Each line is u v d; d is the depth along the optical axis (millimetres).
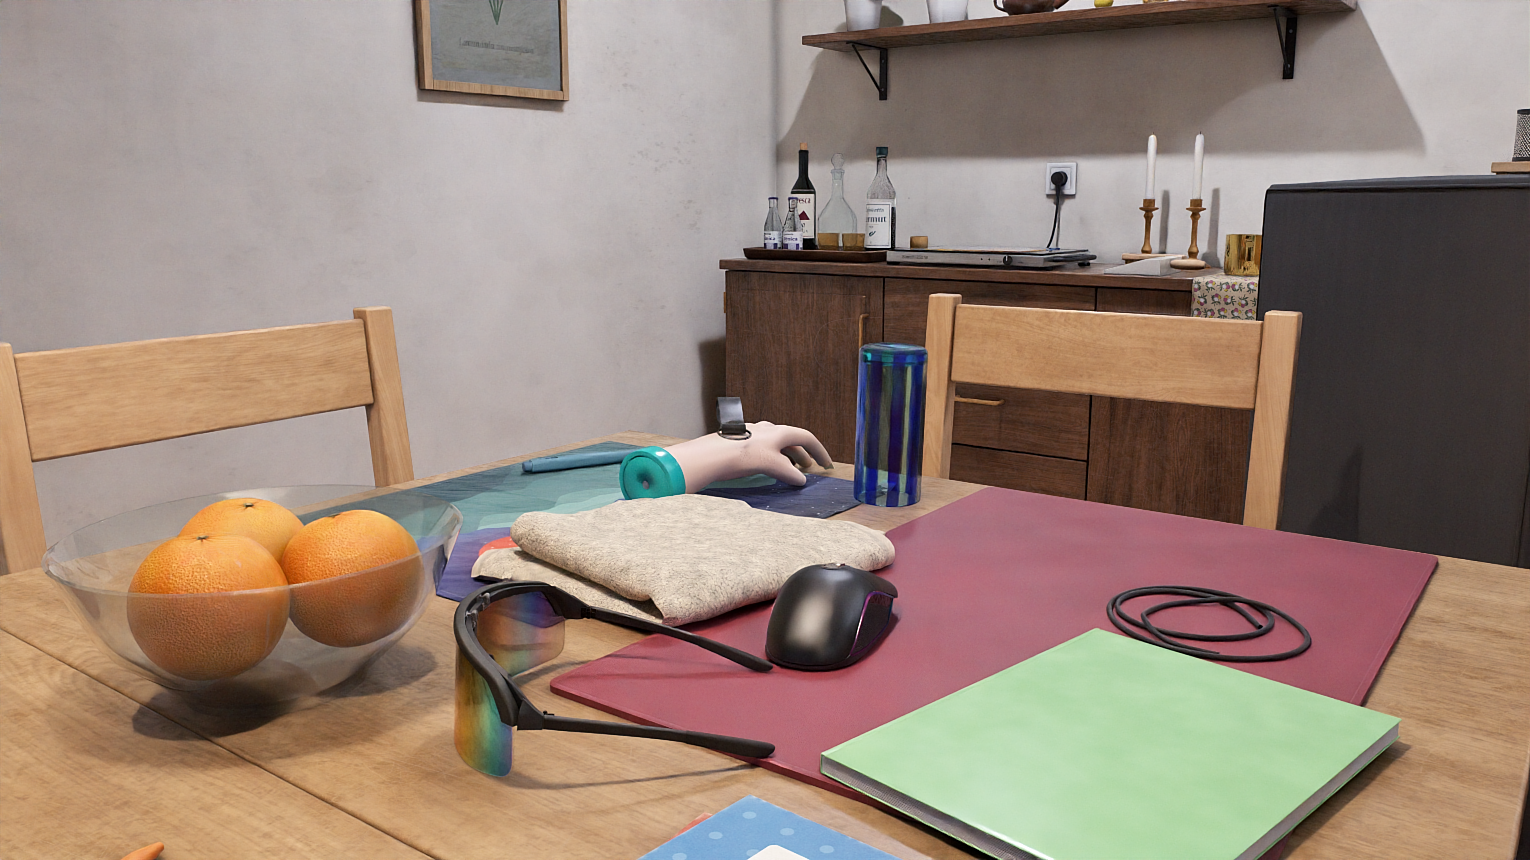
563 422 3052
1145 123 2972
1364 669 642
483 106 2726
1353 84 2675
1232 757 520
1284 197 1576
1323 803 508
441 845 478
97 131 2044
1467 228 1072
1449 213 1108
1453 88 2558
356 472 2560
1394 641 686
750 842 458
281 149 2331
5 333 1961
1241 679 605
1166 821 467
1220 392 1181
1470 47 2526
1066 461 2763
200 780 530
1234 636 684
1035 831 460
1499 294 1013
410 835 485
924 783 499
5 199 1937
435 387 2707
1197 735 542
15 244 1958
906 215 3423
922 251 2935
